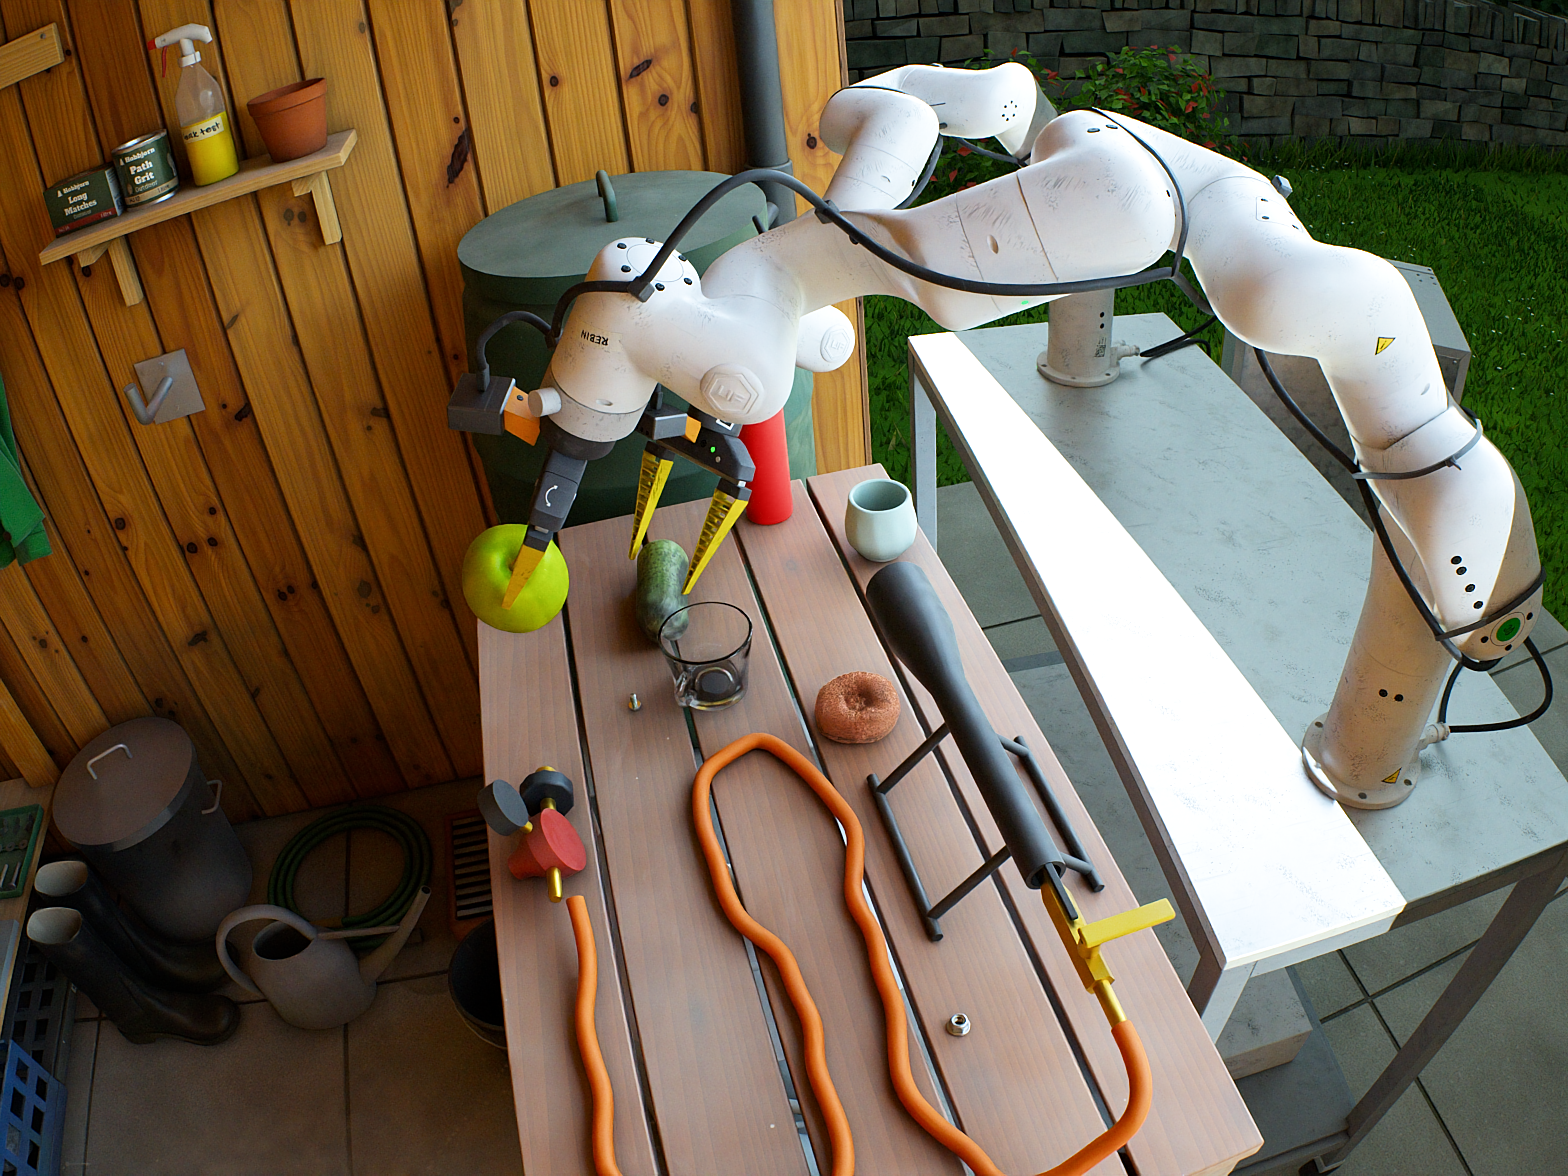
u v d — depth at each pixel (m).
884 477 1.336
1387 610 0.788
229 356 1.602
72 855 2.142
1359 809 0.880
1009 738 0.983
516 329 1.276
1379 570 0.788
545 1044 0.773
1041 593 1.191
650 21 1.455
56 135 1.281
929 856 0.888
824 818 0.931
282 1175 1.544
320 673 2.028
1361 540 1.182
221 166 1.316
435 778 2.266
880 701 1.000
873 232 0.674
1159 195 0.578
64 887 1.691
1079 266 0.605
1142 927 0.671
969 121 1.134
